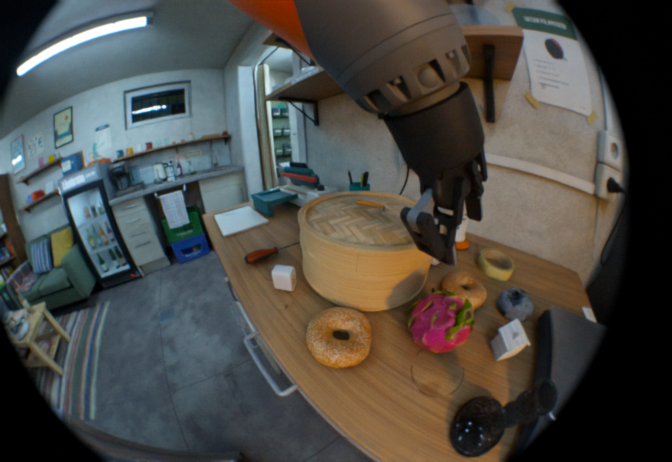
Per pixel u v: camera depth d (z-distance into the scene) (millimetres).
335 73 94
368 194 407
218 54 1402
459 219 119
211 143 1827
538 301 119
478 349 120
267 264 362
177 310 1060
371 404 108
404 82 70
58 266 605
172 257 1754
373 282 206
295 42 86
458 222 119
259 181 1942
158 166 1543
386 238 218
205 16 733
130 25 385
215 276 1490
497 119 266
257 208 663
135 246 1274
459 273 233
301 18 62
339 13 53
